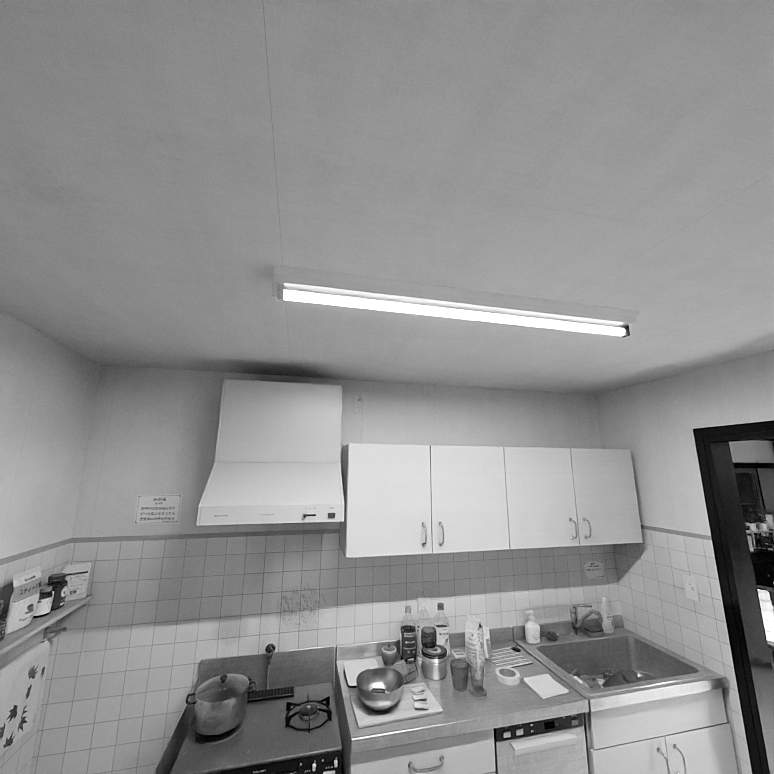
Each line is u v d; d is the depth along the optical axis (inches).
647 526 88.76
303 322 55.19
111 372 78.01
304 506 62.48
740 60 19.79
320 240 35.45
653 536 87.26
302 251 37.25
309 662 75.06
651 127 23.67
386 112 22.74
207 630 72.67
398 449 76.90
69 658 66.82
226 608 74.19
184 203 30.59
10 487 54.93
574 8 17.59
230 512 59.62
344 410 88.25
